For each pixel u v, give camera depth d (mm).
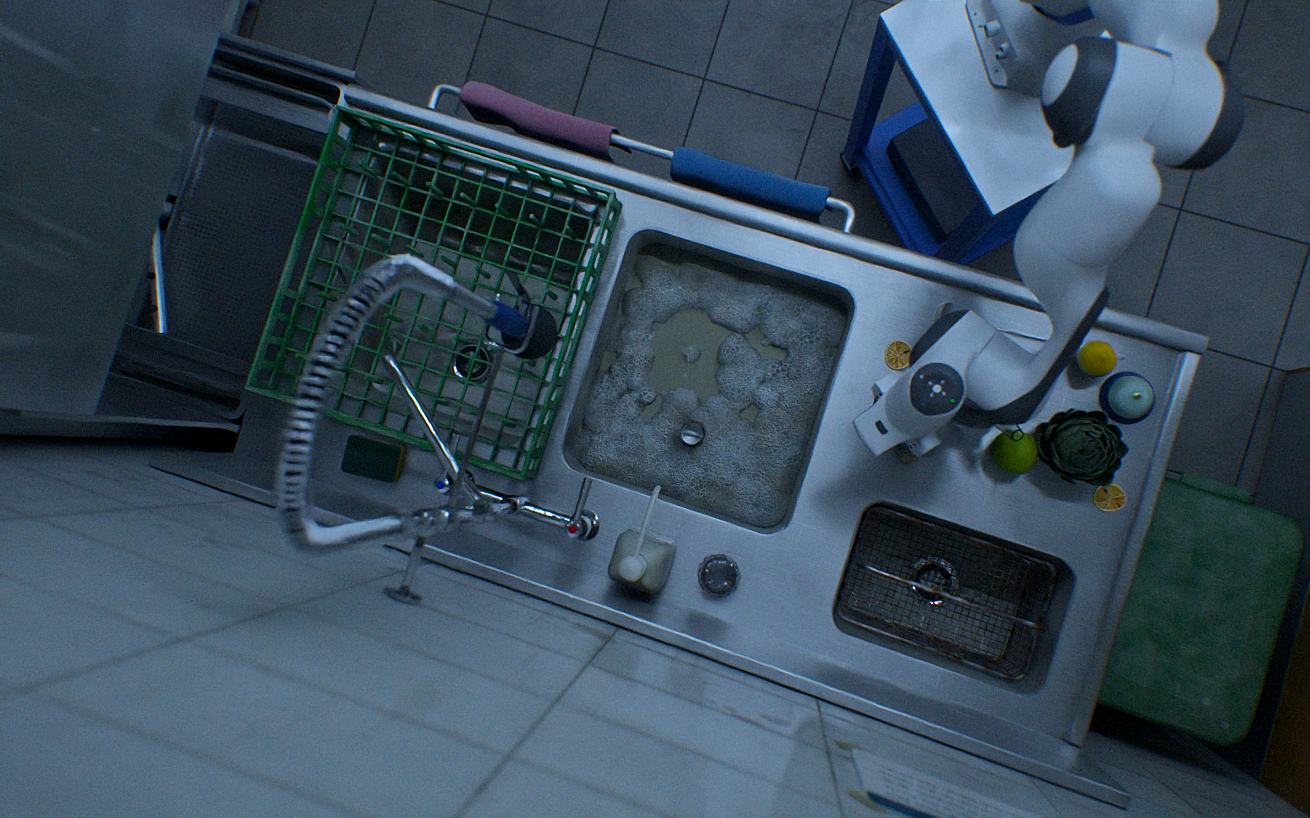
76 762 658
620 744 1028
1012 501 1757
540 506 1784
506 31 2813
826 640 1775
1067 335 1341
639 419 1919
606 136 1893
